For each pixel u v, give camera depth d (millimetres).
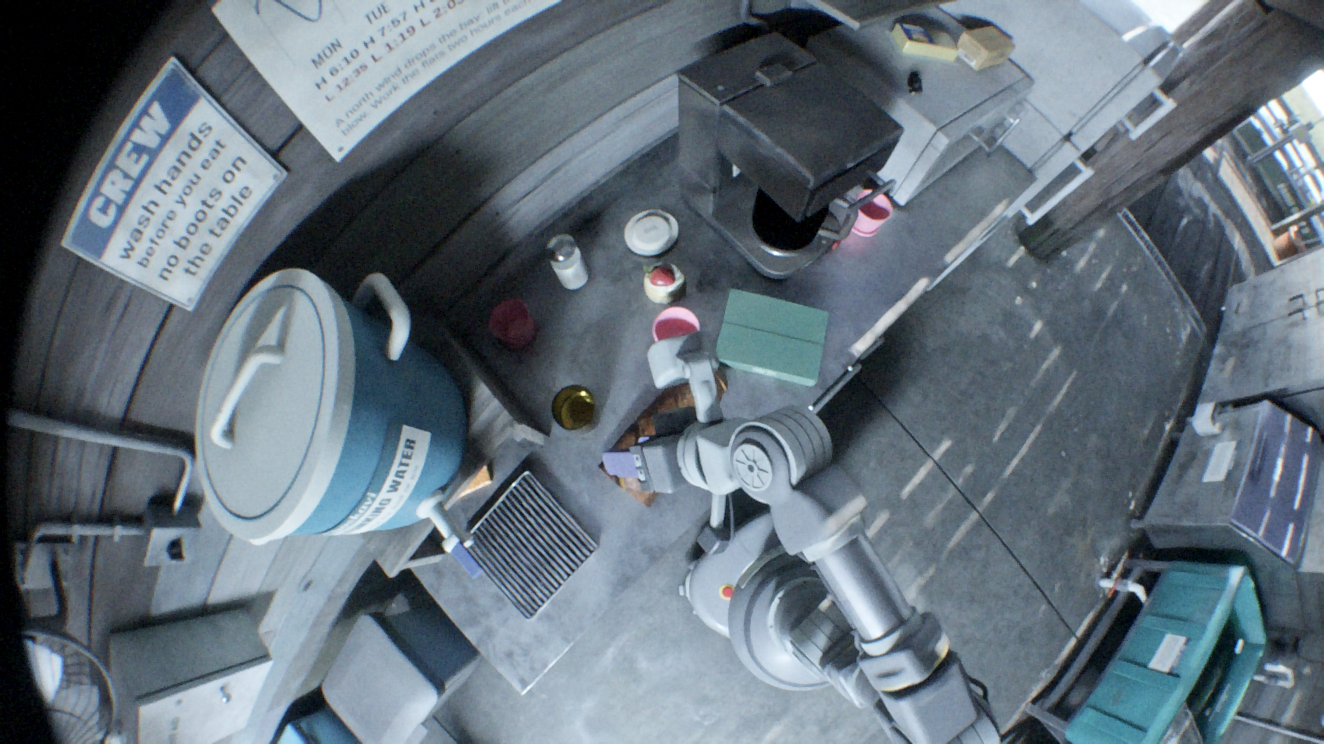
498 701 1644
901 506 1873
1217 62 568
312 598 963
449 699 1616
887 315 965
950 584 1876
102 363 135
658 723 1712
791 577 1001
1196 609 1342
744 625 1003
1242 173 2699
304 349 330
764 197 795
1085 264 2099
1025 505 1940
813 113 590
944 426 1918
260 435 317
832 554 403
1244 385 1609
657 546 883
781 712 1767
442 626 1410
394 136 389
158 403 262
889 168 904
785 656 970
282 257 364
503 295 879
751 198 916
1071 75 709
